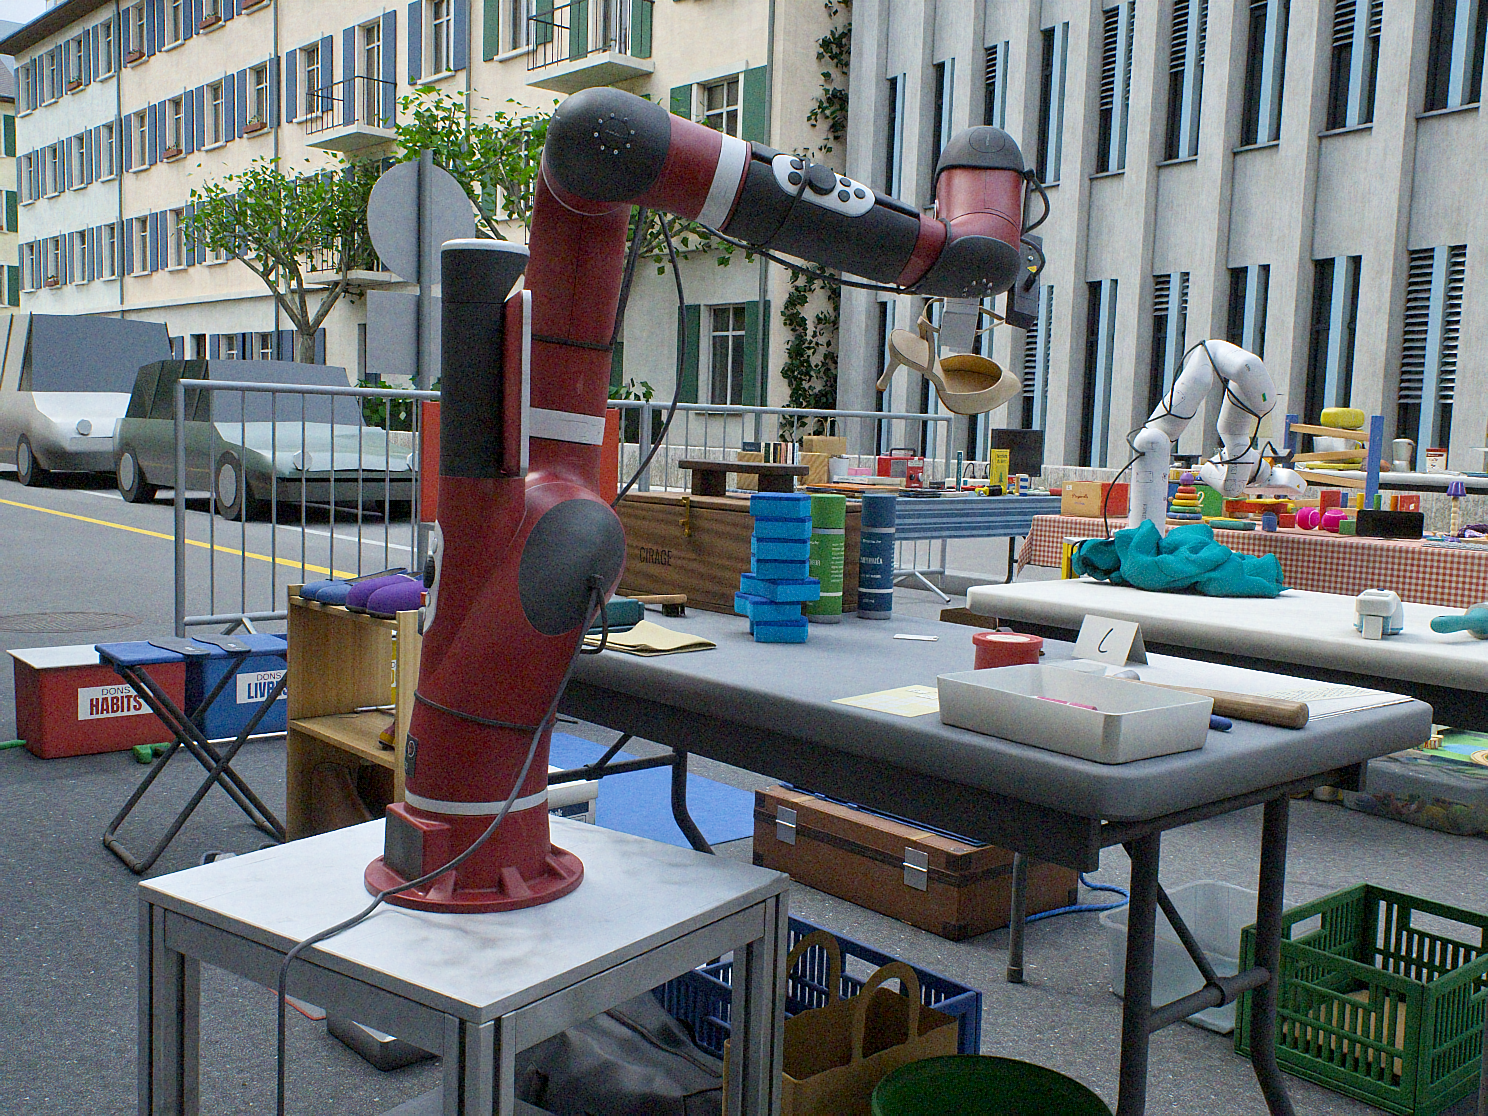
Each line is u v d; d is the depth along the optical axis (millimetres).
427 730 1337
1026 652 1561
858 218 1405
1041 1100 1584
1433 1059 2153
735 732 1594
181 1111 1381
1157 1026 1388
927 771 1334
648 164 1354
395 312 7098
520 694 1319
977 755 1283
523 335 1236
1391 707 1522
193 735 3100
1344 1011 2219
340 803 3018
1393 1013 2161
